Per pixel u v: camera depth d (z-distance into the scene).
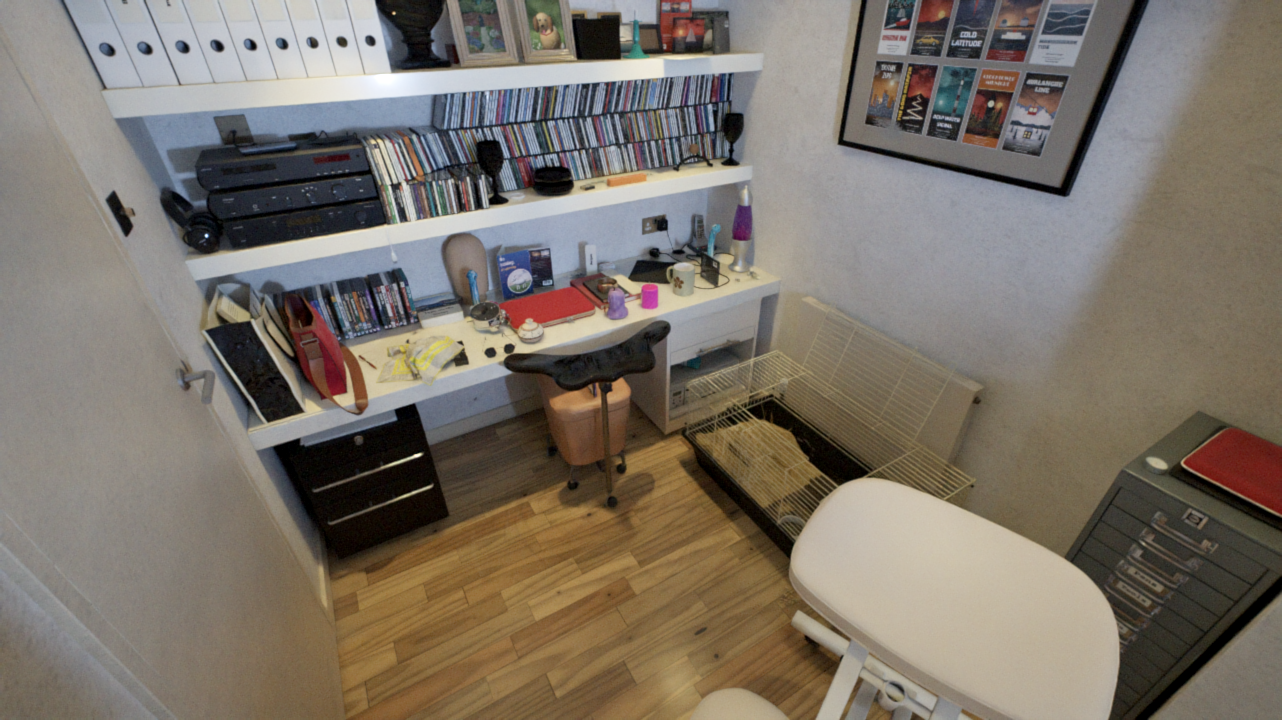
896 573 1.125
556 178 2.071
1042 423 1.706
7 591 0.573
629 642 1.855
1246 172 1.179
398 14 1.672
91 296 0.934
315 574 1.935
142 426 0.965
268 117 1.798
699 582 2.047
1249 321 1.241
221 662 0.970
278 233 1.691
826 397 2.243
